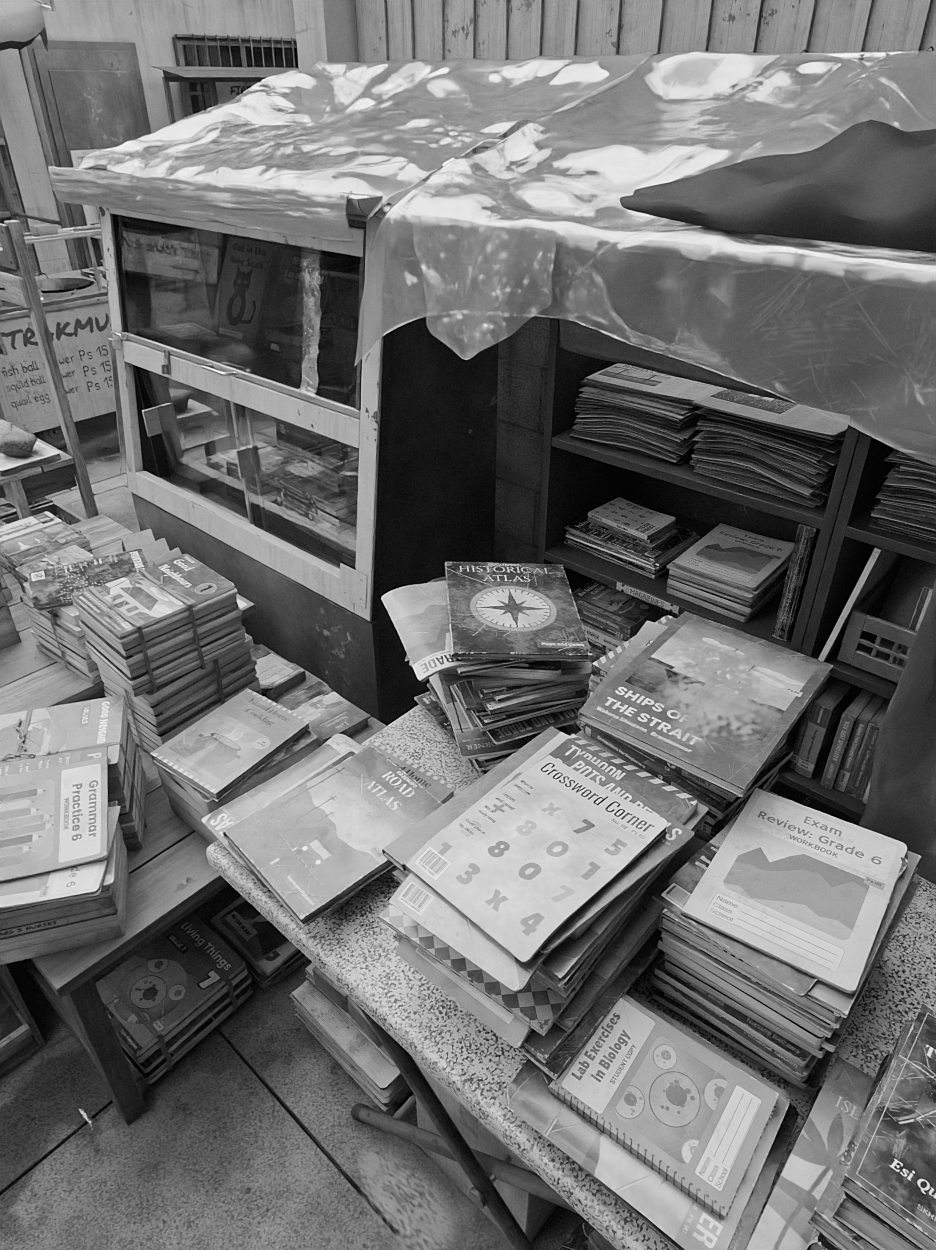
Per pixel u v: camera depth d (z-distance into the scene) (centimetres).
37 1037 180.5
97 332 469.3
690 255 115.0
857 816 180.9
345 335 191.1
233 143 792.1
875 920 96.8
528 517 287.4
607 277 164.9
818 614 167.2
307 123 282.2
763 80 195.5
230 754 160.4
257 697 175.3
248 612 220.8
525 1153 97.9
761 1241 83.5
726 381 157.4
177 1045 174.6
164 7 704.4
